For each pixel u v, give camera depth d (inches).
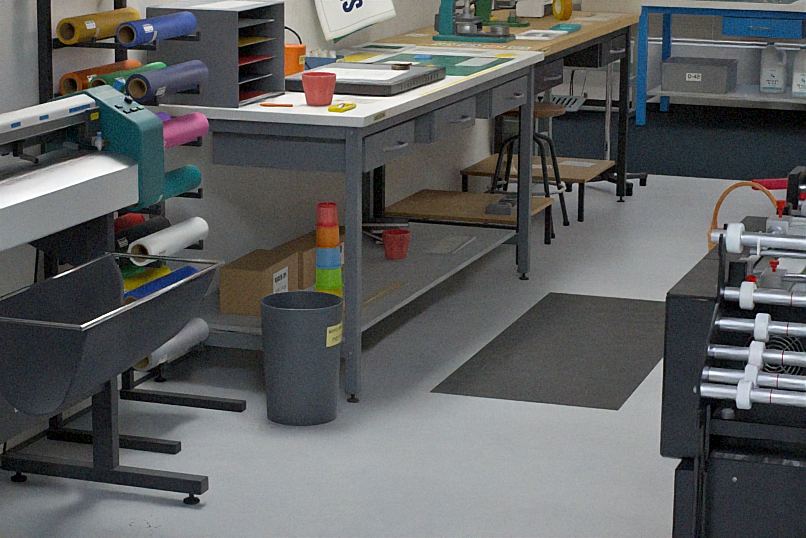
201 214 270.56
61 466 215.81
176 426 239.24
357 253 245.57
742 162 433.82
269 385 240.70
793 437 138.25
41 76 224.76
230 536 202.22
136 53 249.01
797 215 160.93
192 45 247.11
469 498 214.37
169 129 229.25
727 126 486.72
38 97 227.27
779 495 139.18
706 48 502.22
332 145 247.00
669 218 370.27
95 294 201.66
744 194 395.50
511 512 210.06
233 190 279.78
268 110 245.30
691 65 478.44
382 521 207.02
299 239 282.57
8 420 193.90
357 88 258.98
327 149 247.32
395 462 226.37
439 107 271.74
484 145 388.84
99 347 183.53
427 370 264.96
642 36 475.80
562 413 245.90
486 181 391.94
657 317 294.44
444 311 297.44
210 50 246.44
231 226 280.10
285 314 236.53
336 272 263.17
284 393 239.24
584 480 220.59
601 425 241.06
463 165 377.34
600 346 277.63
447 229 317.22
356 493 215.69
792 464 138.86
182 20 232.58
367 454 229.18
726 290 141.66
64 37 225.26
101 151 205.83
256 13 259.08
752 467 139.43
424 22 350.05
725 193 304.28
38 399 185.62
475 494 215.67
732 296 141.49
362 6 300.71
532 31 342.48
